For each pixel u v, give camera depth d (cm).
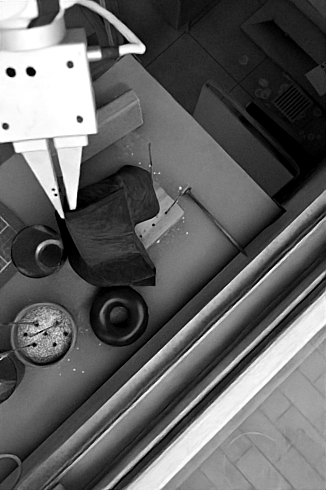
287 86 174.1
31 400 77.4
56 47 33.1
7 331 78.8
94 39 153.9
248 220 81.2
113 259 72.5
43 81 34.7
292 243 69.5
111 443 65.8
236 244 79.9
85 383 77.8
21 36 31.3
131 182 60.1
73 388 77.7
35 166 40.9
